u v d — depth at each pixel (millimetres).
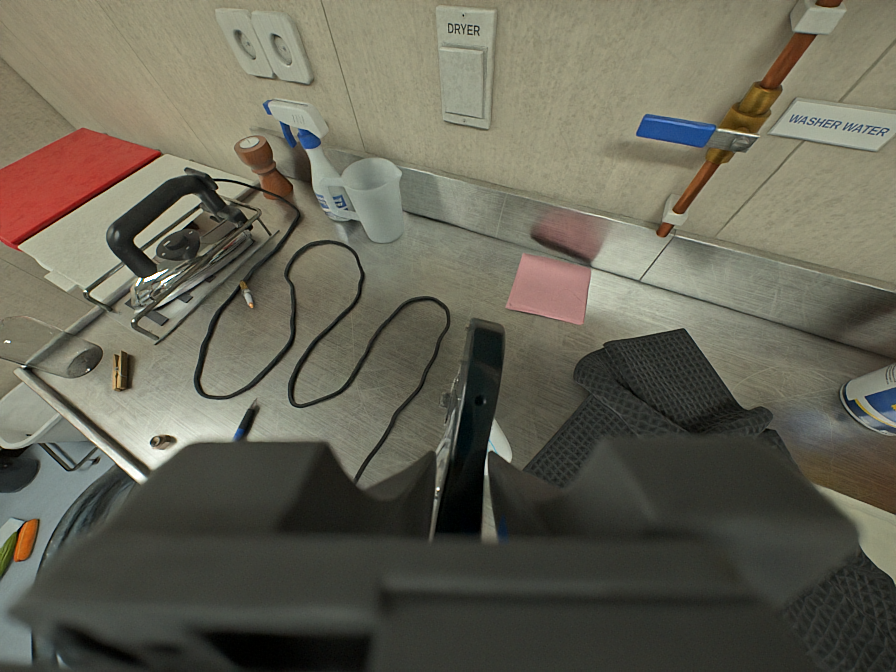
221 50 534
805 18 216
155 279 498
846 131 275
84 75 811
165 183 475
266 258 567
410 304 495
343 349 460
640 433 334
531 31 324
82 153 899
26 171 866
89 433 404
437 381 424
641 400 350
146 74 685
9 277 1134
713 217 386
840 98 264
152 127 867
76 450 1332
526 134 411
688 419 367
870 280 349
